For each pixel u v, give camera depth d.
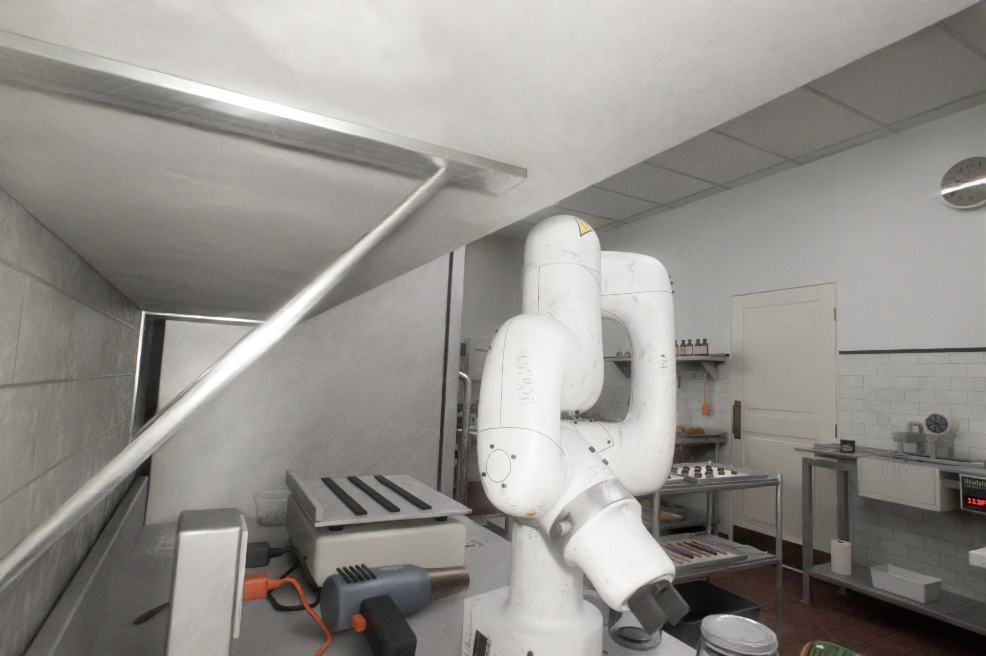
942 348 3.065
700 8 0.135
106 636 0.655
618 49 0.153
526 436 0.416
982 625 2.490
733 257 4.363
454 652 0.655
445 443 1.490
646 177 4.275
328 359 1.352
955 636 2.817
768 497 3.925
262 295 0.695
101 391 0.659
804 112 3.178
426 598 0.755
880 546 3.260
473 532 1.171
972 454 2.908
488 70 0.166
